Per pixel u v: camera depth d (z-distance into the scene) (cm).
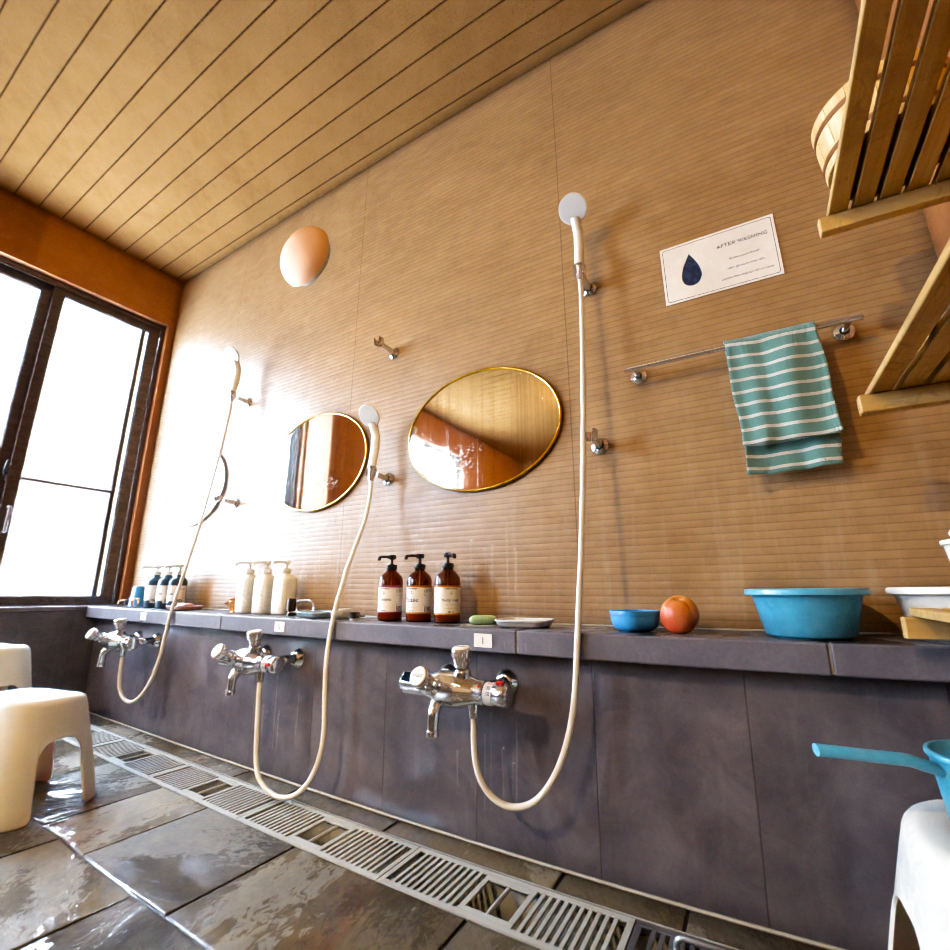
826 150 78.1
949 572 85.9
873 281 101.8
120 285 260.5
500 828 105.2
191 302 281.1
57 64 165.5
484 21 155.7
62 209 232.3
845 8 116.4
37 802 123.8
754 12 129.4
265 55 165.3
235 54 164.7
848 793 76.2
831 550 96.2
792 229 112.8
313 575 175.6
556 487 131.6
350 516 171.7
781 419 99.2
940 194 77.2
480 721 113.1
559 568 126.3
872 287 101.7
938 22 54.9
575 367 136.3
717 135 127.9
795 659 79.6
